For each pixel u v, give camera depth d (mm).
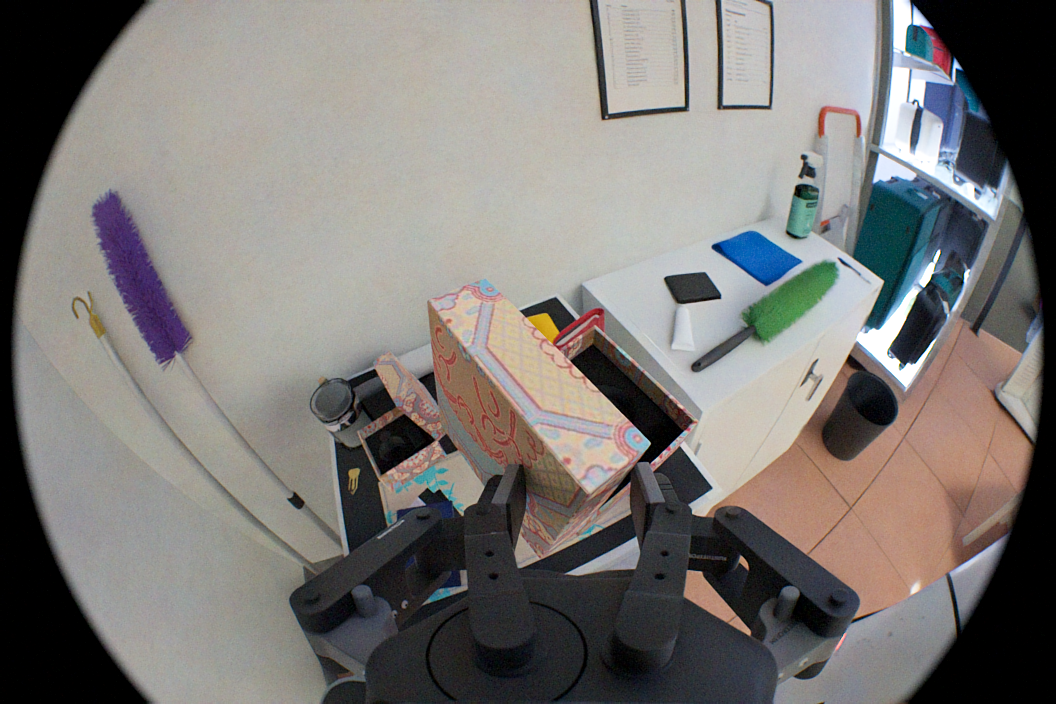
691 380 628
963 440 1035
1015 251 886
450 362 176
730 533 90
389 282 689
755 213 986
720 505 1273
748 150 819
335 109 455
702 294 763
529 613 61
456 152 586
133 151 304
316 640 63
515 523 130
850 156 1012
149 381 537
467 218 674
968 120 491
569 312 799
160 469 663
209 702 374
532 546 197
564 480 127
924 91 853
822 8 547
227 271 523
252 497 872
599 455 127
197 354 574
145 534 515
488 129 580
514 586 72
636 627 54
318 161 495
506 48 493
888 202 1068
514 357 152
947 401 1226
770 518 1182
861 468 1193
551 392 143
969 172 602
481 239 714
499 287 802
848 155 1003
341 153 505
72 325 362
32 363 280
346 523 521
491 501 130
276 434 783
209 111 351
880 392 1152
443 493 534
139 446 594
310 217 546
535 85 555
